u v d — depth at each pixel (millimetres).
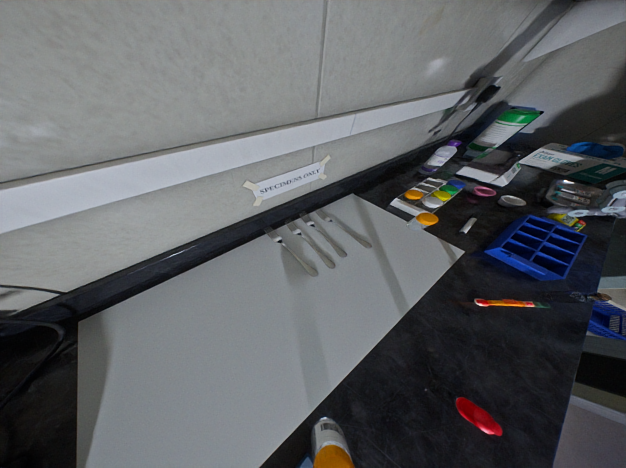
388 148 443
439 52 262
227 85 149
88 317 265
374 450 176
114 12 94
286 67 163
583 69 540
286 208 364
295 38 149
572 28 390
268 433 183
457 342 240
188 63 125
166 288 297
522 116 542
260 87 164
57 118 112
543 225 376
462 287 296
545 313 266
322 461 142
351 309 271
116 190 153
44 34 89
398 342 241
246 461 171
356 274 313
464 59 314
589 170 514
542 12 333
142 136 144
